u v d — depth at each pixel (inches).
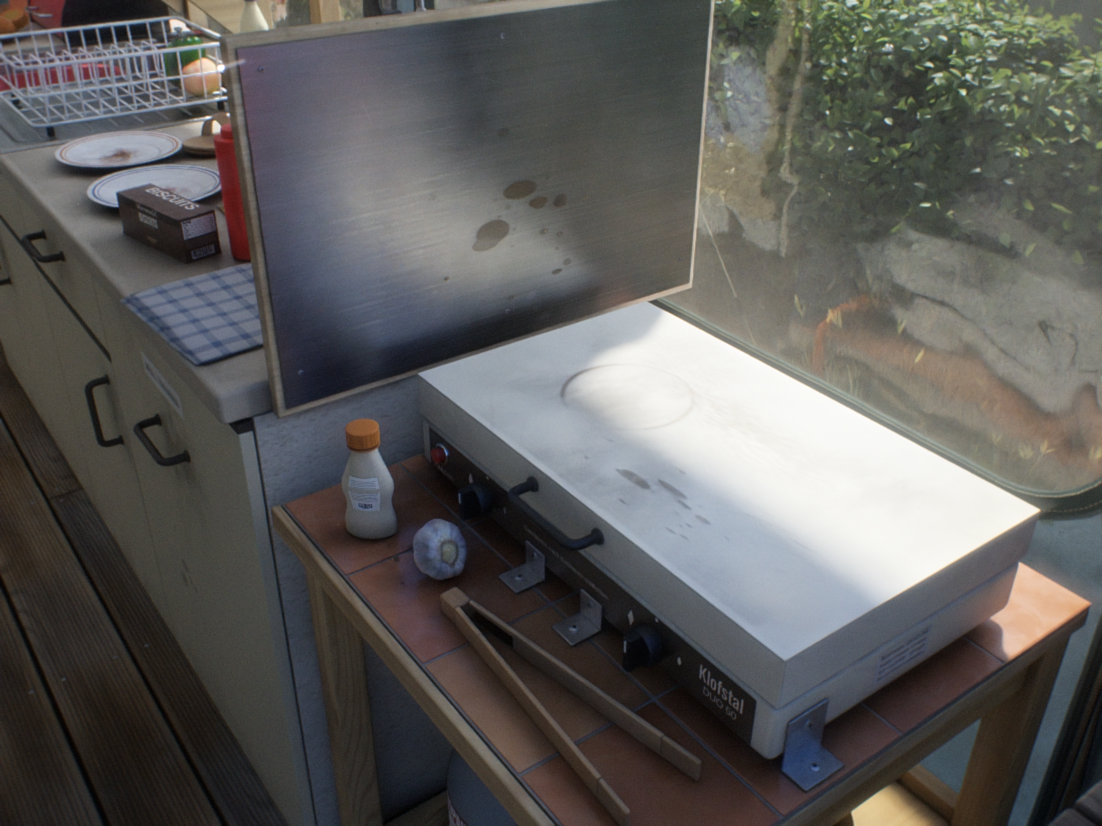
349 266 43.39
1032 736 43.66
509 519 42.61
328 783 56.72
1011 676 38.75
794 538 35.89
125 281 52.92
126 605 82.48
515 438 41.22
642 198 51.38
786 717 32.47
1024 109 128.96
